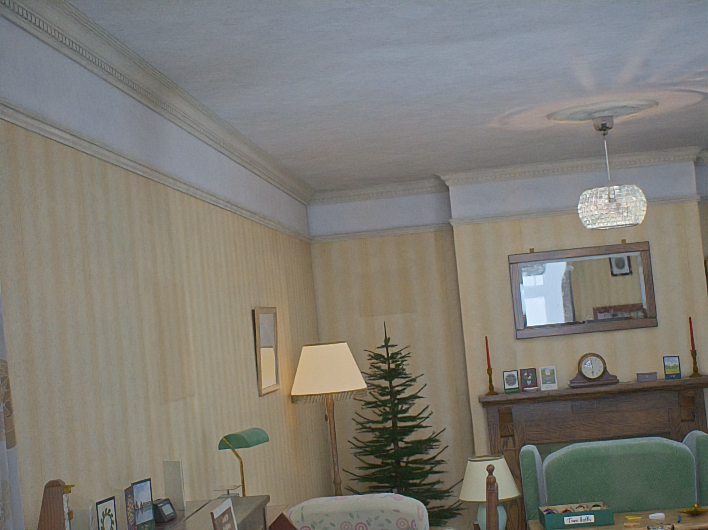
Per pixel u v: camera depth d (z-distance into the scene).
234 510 3.739
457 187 8.435
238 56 4.227
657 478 5.910
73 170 3.581
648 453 5.896
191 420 4.730
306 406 7.891
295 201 8.336
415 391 8.769
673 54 4.936
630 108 6.140
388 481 8.126
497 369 8.366
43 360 3.177
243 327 5.992
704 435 6.016
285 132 5.984
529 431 8.283
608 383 8.273
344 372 7.046
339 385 7.000
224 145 5.823
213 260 5.439
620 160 8.301
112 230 3.919
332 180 8.209
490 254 8.398
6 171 3.048
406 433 8.250
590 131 6.996
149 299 4.287
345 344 7.161
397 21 3.941
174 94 4.703
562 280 8.335
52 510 2.784
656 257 8.298
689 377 8.117
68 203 3.505
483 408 8.365
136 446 3.948
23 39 3.266
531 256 8.341
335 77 4.751
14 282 3.028
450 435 8.736
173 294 4.642
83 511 2.946
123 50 3.951
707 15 4.283
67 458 3.285
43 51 3.419
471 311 8.396
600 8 4.028
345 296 8.838
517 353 8.358
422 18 3.933
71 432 3.338
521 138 7.014
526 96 5.605
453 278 8.774
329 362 7.042
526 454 6.077
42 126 3.296
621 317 8.292
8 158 3.071
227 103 5.079
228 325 5.629
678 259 8.285
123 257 4.014
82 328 3.520
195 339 4.934
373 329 8.812
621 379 8.290
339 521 6.022
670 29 4.456
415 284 8.797
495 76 5.045
